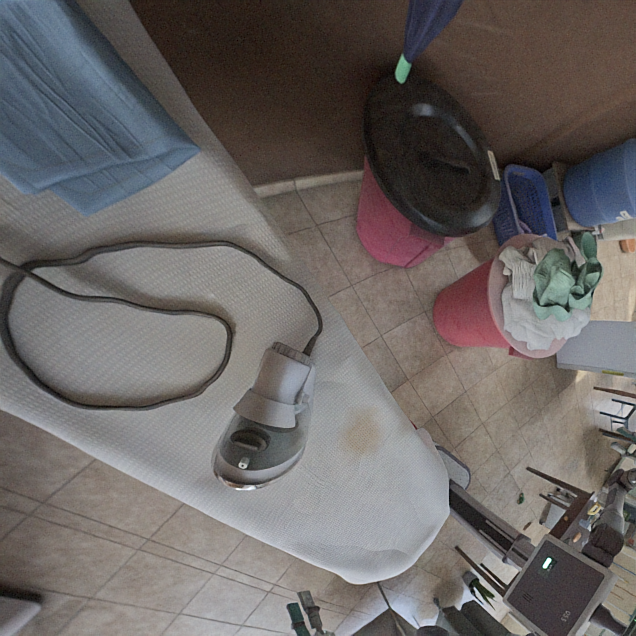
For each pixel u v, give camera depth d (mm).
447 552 1849
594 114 449
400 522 546
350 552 442
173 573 378
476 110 359
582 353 1826
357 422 382
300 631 259
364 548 473
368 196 386
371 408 394
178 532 391
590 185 828
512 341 823
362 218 480
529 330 762
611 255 1987
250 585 651
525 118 443
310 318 235
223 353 158
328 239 509
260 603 695
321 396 305
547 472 2647
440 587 1904
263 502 262
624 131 582
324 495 364
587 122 489
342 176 399
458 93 282
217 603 521
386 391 416
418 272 876
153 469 119
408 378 1121
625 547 3445
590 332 1668
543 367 1960
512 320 722
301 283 202
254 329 179
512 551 987
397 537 550
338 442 362
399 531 550
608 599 3004
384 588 1410
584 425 2924
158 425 117
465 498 1234
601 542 686
